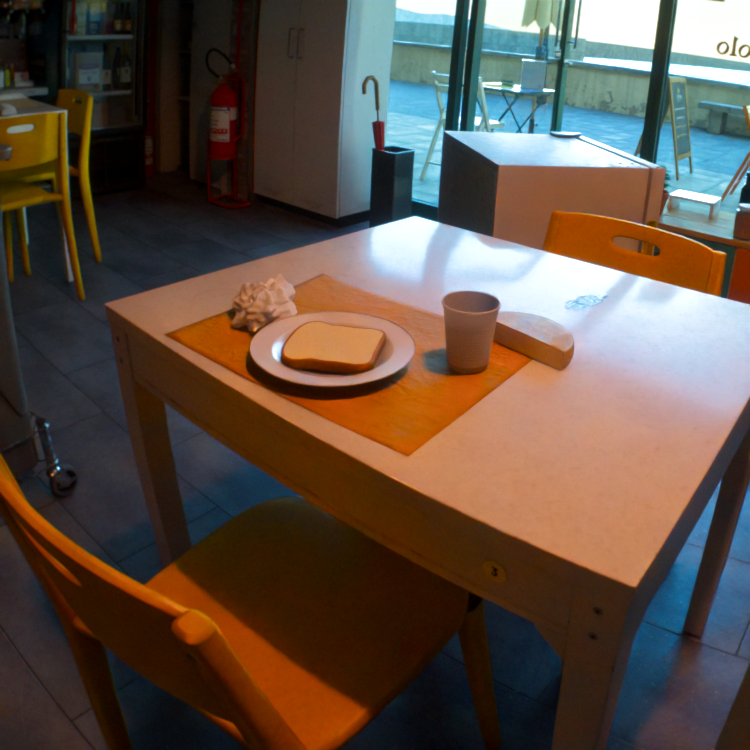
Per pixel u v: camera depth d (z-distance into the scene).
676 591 1.381
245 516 0.851
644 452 0.671
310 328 0.793
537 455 0.645
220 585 0.718
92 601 0.386
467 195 1.719
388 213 3.534
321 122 3.502
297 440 0.631
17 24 3.199
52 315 2.101
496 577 0.550
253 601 0.708
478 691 0.863
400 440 0.635
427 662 0.684
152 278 2.597
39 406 1.576
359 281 1.021
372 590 0.774
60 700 0.786
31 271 2.414
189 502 1.393
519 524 0.540
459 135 1.861
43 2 3.050
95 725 0.769
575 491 0.595
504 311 0.911
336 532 0.867
